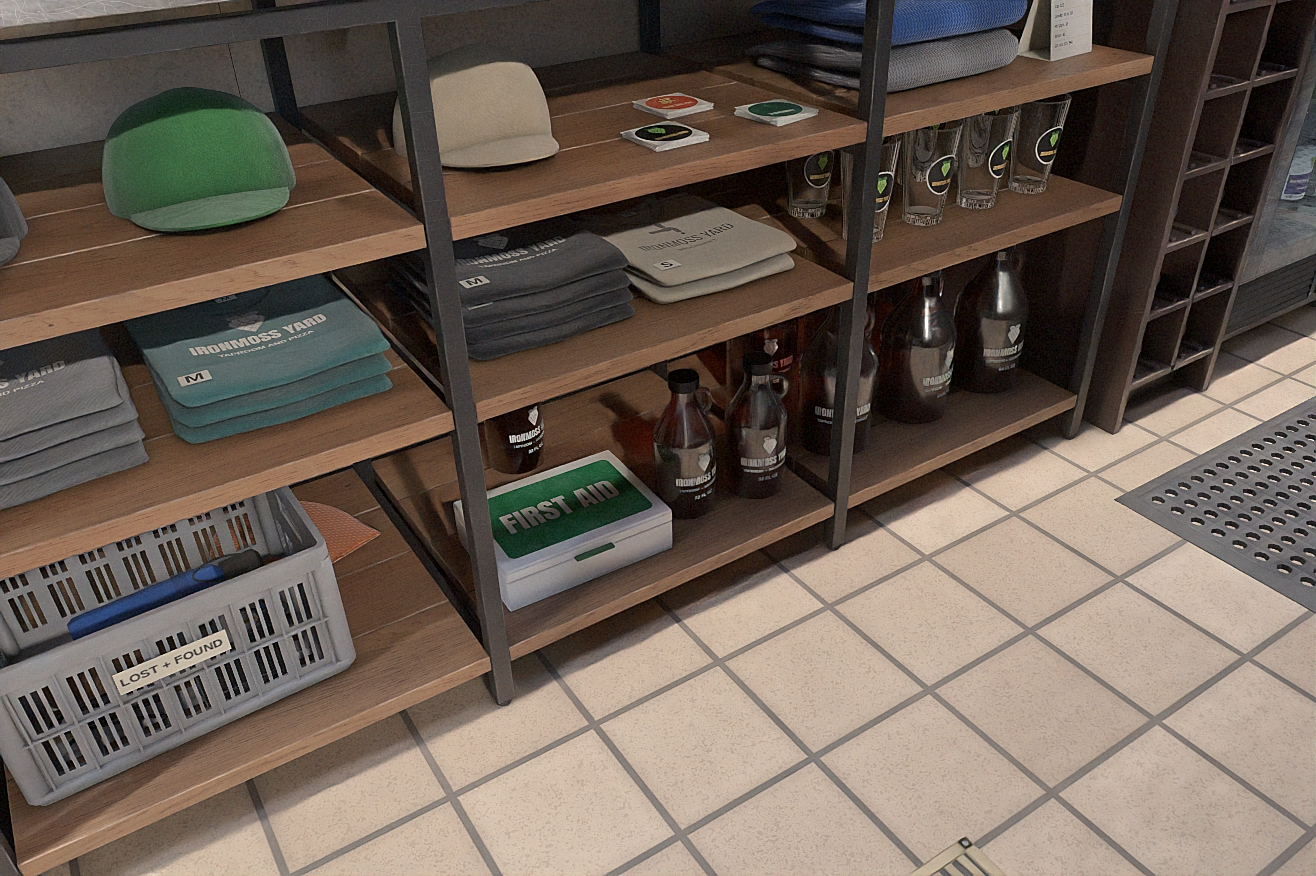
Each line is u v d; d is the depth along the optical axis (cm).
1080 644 145.3
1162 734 131.3
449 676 130.0
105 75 127.2
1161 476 178.9
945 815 121.9
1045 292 193.8
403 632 136.5
